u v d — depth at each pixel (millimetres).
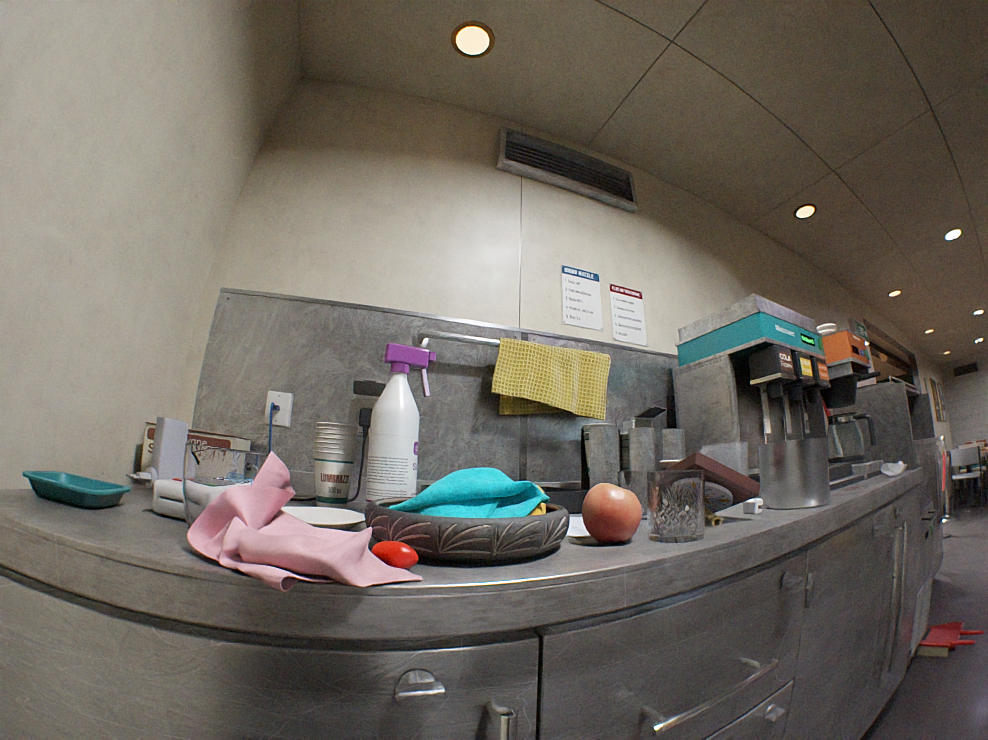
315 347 865
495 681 258
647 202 1488
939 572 1386
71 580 137
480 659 260
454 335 934
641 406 1191
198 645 180
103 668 133
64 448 314
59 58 156
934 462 1423
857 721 450
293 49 865
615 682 294
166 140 459
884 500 590
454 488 398
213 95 557
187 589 181
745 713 343
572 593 289
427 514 381
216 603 187
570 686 278
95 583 147
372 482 557
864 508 534
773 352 860
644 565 321
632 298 1292
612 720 281
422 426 920
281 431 787
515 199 1214
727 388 959
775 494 588
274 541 223
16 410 221
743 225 1800
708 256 1563
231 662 187
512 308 1101
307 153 972
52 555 134
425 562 337
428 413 934
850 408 1657
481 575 305
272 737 177
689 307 1411
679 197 1603
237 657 190
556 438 1049
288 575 199
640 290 1323
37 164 194
